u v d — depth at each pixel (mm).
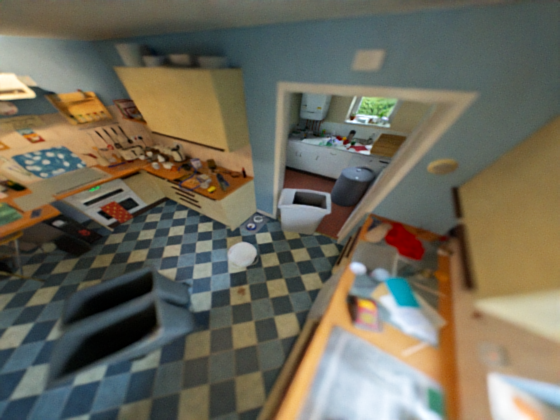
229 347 1486
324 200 2191
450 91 835
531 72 695
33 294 1819
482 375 718
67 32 1323
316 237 2421
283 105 1303
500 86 757
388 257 1276
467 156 989
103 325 1069
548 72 677
